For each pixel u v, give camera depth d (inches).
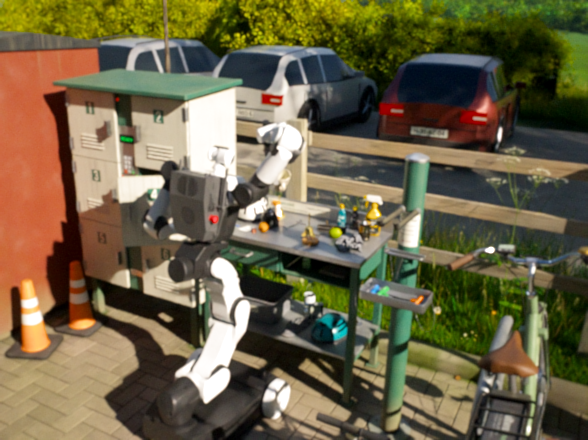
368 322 135.08
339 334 125.96
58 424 115.17
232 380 119.55
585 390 124.74
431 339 142.35
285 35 621.77
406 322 106.51
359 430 78.34
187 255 100.16
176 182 97.89
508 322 95.86
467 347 137.84
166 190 105.46
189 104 121.71
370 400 125.44
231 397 114.23
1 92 129.65
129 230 128.10
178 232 101.12
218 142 133.98
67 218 153.56
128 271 145.29
